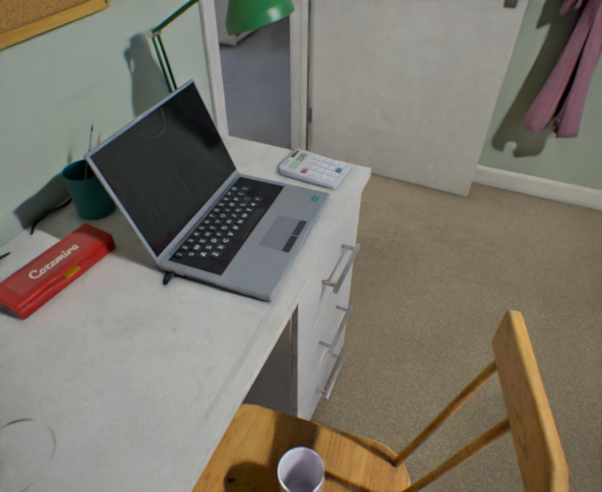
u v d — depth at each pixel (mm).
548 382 1513
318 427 926
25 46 846
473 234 2055
